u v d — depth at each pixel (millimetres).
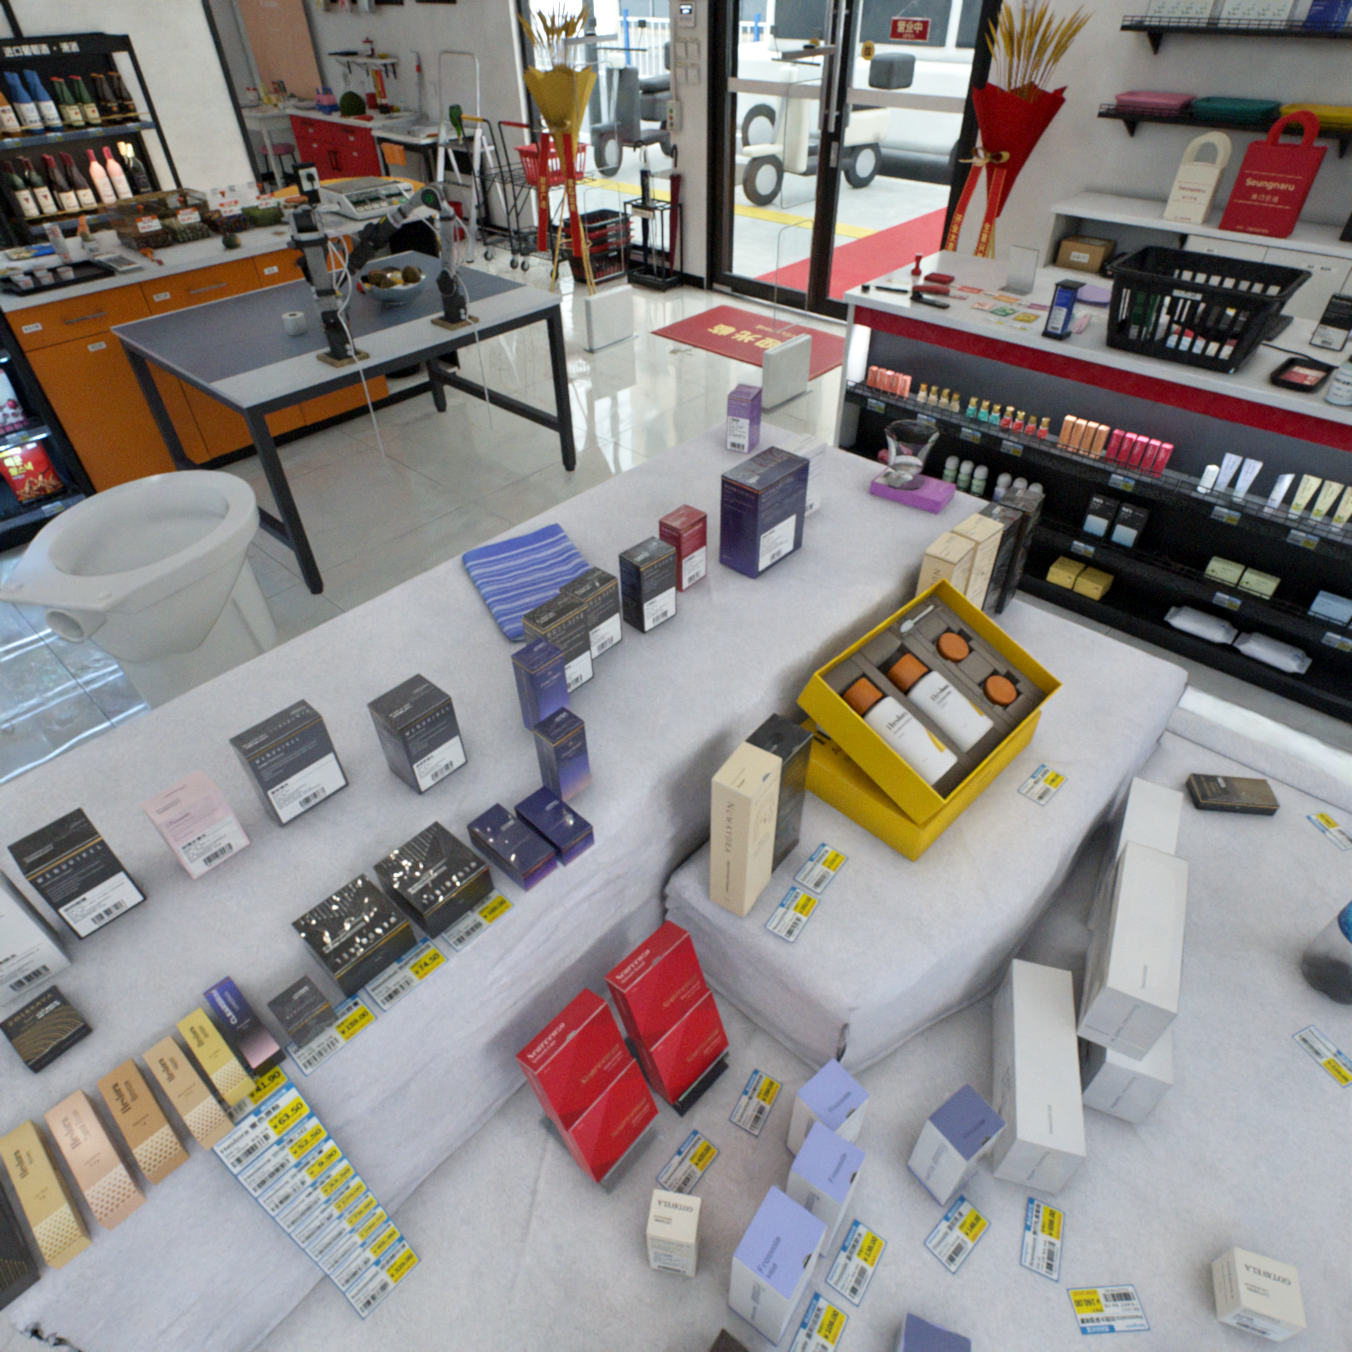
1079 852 1274
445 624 1191
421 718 898
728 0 4777
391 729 896
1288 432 2244
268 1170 711
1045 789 1142
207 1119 670
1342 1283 870
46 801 953
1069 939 1174
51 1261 602
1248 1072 1033
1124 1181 945
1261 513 2403
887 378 3036
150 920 833
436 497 3688
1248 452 2440
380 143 6625
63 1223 619
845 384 3106
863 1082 1032
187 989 777
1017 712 1113
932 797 979
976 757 1055
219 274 3518
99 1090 709
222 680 1106
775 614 1196
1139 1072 927
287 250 3672
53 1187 637
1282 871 1253
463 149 6151
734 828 904
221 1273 759
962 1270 884
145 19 4880
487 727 1032
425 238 4205
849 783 1075
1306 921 1189
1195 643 2702
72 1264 625
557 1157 973
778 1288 731
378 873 822
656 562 1111
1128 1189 939
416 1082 869
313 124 7122
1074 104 3870
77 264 3348
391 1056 810
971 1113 874
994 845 1075
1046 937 1177
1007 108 3651
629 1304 867
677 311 5508
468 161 6766
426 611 1215
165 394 3565
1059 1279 877
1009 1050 972
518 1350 840
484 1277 887
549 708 992
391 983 776
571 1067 867
